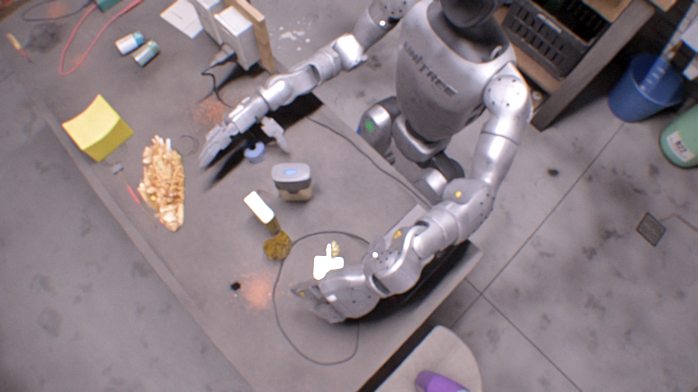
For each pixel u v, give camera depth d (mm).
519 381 1554
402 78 835
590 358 1592
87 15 988
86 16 987
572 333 1623
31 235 1641
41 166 1746
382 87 1959
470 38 668
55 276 1592
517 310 1645
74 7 1002
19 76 927
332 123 920
